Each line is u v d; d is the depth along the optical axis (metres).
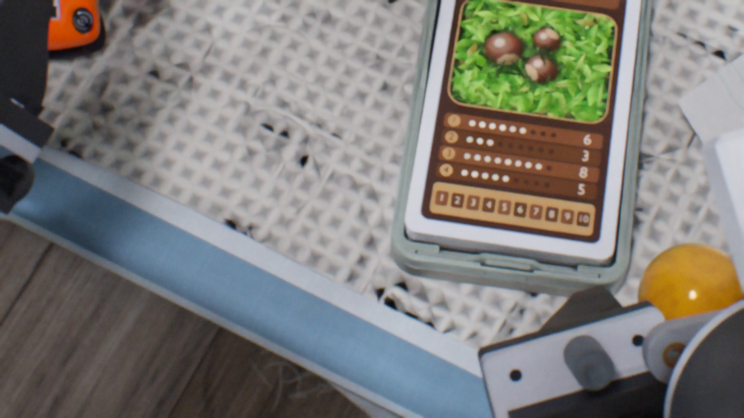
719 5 0.580
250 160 0.552
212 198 0.546
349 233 0.541
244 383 1.396
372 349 0.525
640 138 0.557
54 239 0.554
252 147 0.554
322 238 0.540
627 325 0.396
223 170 0.550
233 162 0.551
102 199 0.547
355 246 0.539
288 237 0.540
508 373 0.394
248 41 0.572
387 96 0.563
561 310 0.456
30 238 1.452
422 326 0.528
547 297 0.532
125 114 0.559
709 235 0.542
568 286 0.522
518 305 0.530
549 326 0.442
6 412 1.383
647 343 0.381
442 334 0.527
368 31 0.574
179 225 0.543
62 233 0.548
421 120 0.547
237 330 0.540
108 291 1.431
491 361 0.394
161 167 0.550
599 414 0.389
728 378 0.348
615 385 0.394
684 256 0.451
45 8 0.423
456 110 0.533
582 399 0.391
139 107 0.560
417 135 0.535
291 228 0.541
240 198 0.546
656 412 0.389
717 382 0.351
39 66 0.427
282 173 0.550
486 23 0.548
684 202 0.547
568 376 0.396
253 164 0.551
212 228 0.543
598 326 0.396
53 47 0.556
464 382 0.521
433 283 0.533
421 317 0.528
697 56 0.571
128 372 1.399
